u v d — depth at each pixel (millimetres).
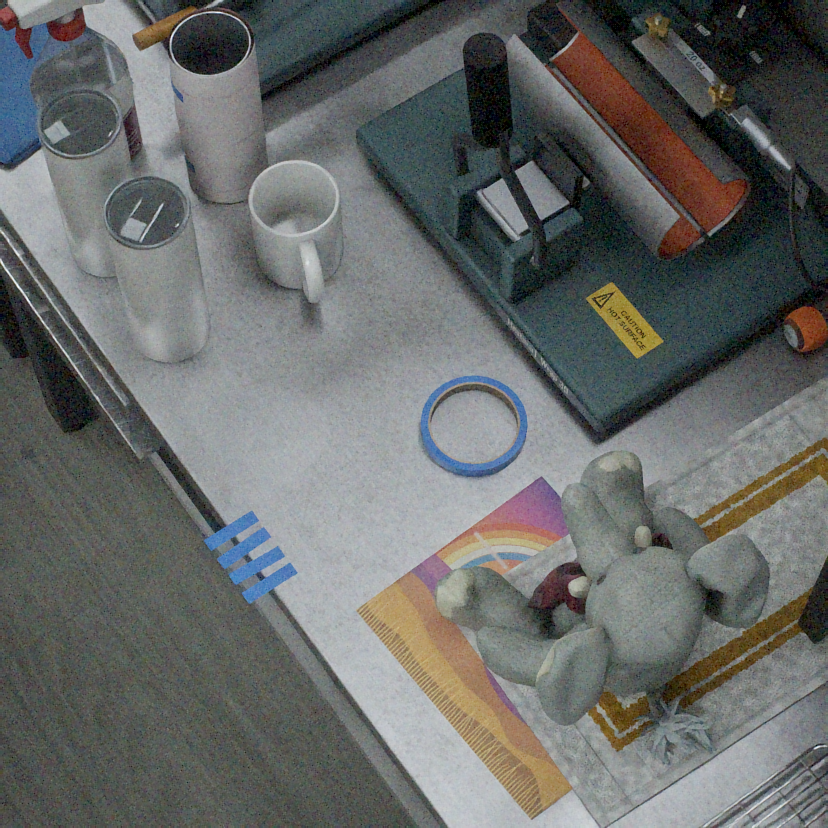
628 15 2008
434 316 1927
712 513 1831
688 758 1730
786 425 1870
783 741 1740
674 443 1867
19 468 2745
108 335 1921
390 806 2535
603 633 1595
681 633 1603
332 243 1898
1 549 2693
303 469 1858
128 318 1871
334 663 1776
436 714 1754
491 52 1610
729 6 1846
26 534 2702
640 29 1873
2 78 2041
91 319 1929
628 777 1723
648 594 1594
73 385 2661
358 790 2545
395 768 2351
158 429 1878
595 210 1931
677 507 1834
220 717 2588
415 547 1824
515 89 1880
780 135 2016
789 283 1895
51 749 2570
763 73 2049
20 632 2641
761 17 2081
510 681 1763
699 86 1837
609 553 1634
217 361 1908
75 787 2548
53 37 1814
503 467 1855
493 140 1703
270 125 2025
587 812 1714
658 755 1732
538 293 1891
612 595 1603
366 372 1902
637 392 1846
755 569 1607
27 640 2636
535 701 1755
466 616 1756
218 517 1847
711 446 1865
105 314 1931
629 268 1903
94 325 1926
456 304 1933
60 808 2536
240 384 1897
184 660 2623
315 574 1813
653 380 1851
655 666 1698
